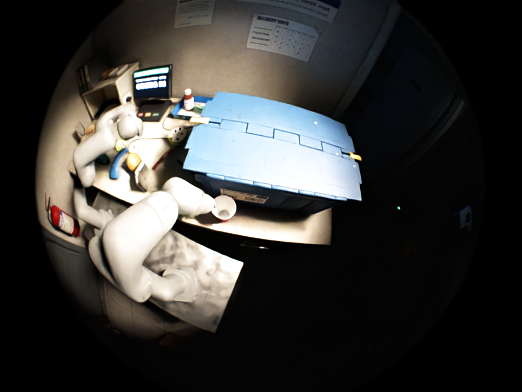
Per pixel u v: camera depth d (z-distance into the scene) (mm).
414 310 857
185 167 410
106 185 542
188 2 280
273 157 474
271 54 610
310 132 554
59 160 326
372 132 1700
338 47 488
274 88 797
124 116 336
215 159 437
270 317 1149
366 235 1705
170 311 451
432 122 664
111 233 134
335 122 622
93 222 382
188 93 723
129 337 513
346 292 1122
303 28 443
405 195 1554
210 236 1413
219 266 610
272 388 486
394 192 1538
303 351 679
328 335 812
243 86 805
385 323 684
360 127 1982
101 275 822
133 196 569
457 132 390
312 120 588
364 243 1652
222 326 1023
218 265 611
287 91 802
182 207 352
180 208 352
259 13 397
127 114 339
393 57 1064
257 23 450
